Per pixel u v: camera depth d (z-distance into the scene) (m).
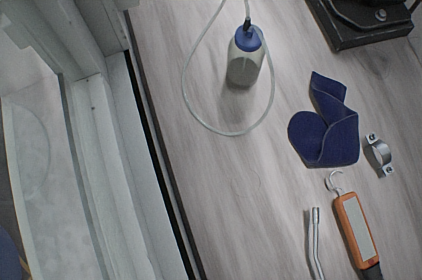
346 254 0.651
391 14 0.717
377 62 0.761
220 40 0.772
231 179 0.693
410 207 0.673
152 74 0.751
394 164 0.698
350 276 0.639
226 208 0.678
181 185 0.690
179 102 0.734
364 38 0.731
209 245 0.660
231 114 0.727
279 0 0.803
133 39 0.923
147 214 0.577
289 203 0.680
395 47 0.774
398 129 0.718
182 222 0.688
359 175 0.693
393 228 0.662
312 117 0.716
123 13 0.784
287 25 0.784
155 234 0.569
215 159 0.703
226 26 0.782
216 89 0.741
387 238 0.657
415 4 0.875
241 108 0.730
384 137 0.714
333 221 0.669
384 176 0.691
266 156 0.704
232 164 0.700
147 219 0.575
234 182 0.691
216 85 0.744
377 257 0.617
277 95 0.738
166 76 0.750
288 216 0.673
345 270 0.643
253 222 0.671
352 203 0.643
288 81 0.746
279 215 0.674
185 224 0.759
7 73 0.568
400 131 0.717
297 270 0.645
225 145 0.710
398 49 0.773
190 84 0.744
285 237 0.663
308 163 0.685
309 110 0.729
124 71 0.644
